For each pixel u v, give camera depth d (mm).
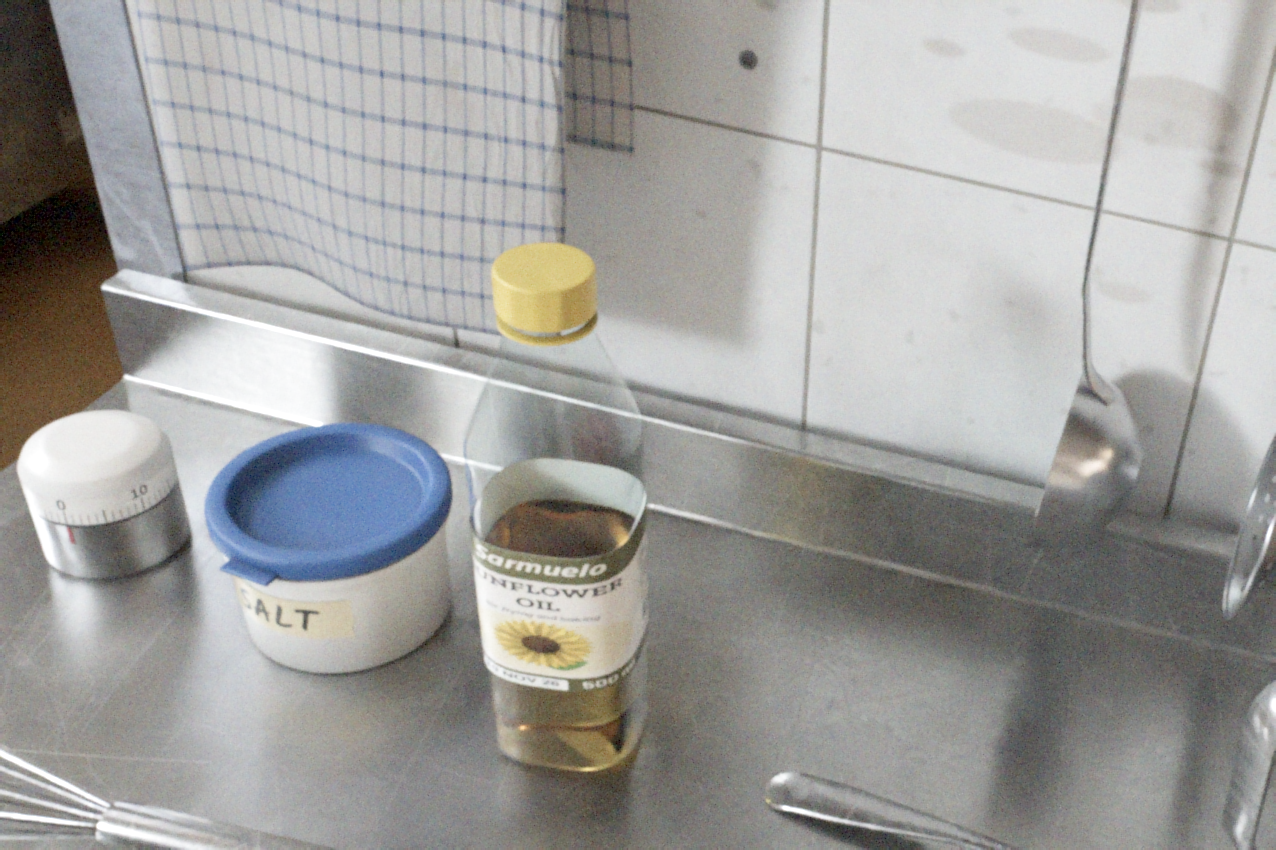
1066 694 742
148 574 721
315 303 830
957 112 689
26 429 2100
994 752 706
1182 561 758
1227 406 748
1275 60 647
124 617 697
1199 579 762
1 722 641
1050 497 674
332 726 664
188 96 662
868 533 789
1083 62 664
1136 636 783
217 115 665
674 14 690
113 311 809
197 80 656
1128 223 703
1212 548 754
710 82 706
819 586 780
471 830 631
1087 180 695
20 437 2086
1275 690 582
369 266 686
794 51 688
